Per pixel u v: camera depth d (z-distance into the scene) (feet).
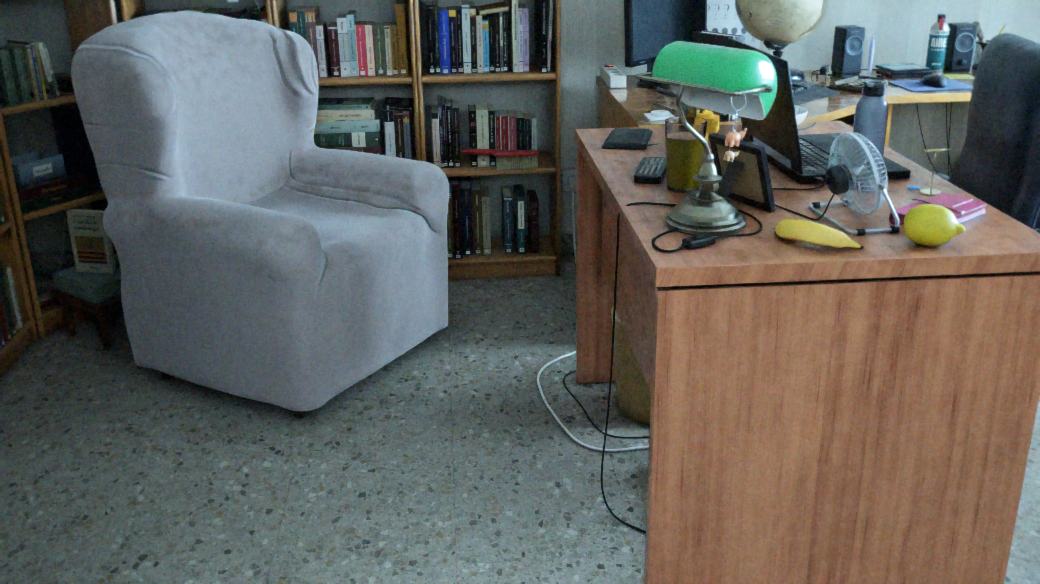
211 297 8.941
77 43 11.554
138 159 9.072
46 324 11.176
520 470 8.442
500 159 12.194
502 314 11.555
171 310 9.294
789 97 7.071
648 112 10.204
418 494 8.128
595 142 8.598
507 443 8.858
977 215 6.535
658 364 5.971
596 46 12.542
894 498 6.437
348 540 7.564
